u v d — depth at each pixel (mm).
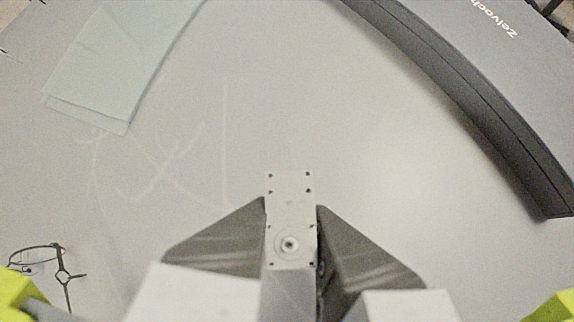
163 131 163
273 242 90
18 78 216
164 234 141
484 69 115
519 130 111
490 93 117
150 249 139
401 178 138
